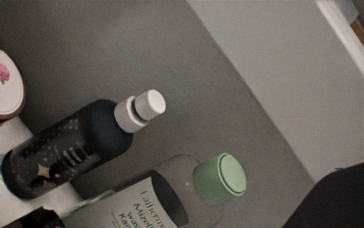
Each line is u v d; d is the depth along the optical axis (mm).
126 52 616
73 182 696
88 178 688
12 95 584
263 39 522
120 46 615
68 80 646
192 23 585
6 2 630
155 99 549
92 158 569
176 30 592
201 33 587
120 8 599
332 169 552
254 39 524
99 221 592
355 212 79
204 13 527
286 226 89
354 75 513
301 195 626
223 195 548
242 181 557
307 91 530
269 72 532
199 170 555
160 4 586
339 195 83
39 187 600
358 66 510
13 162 602
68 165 577
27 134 648
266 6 511
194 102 617
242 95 600
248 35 524
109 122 558
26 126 652
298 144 551
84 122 561
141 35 604
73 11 613
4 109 572
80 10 611
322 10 500
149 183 566
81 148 565
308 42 513
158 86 621
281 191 630
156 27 597
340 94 523
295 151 555
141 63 616
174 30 593
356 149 538
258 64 532
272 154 616
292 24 511
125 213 579
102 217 590
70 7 613
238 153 626
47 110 668
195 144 635
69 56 634
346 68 513
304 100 534
